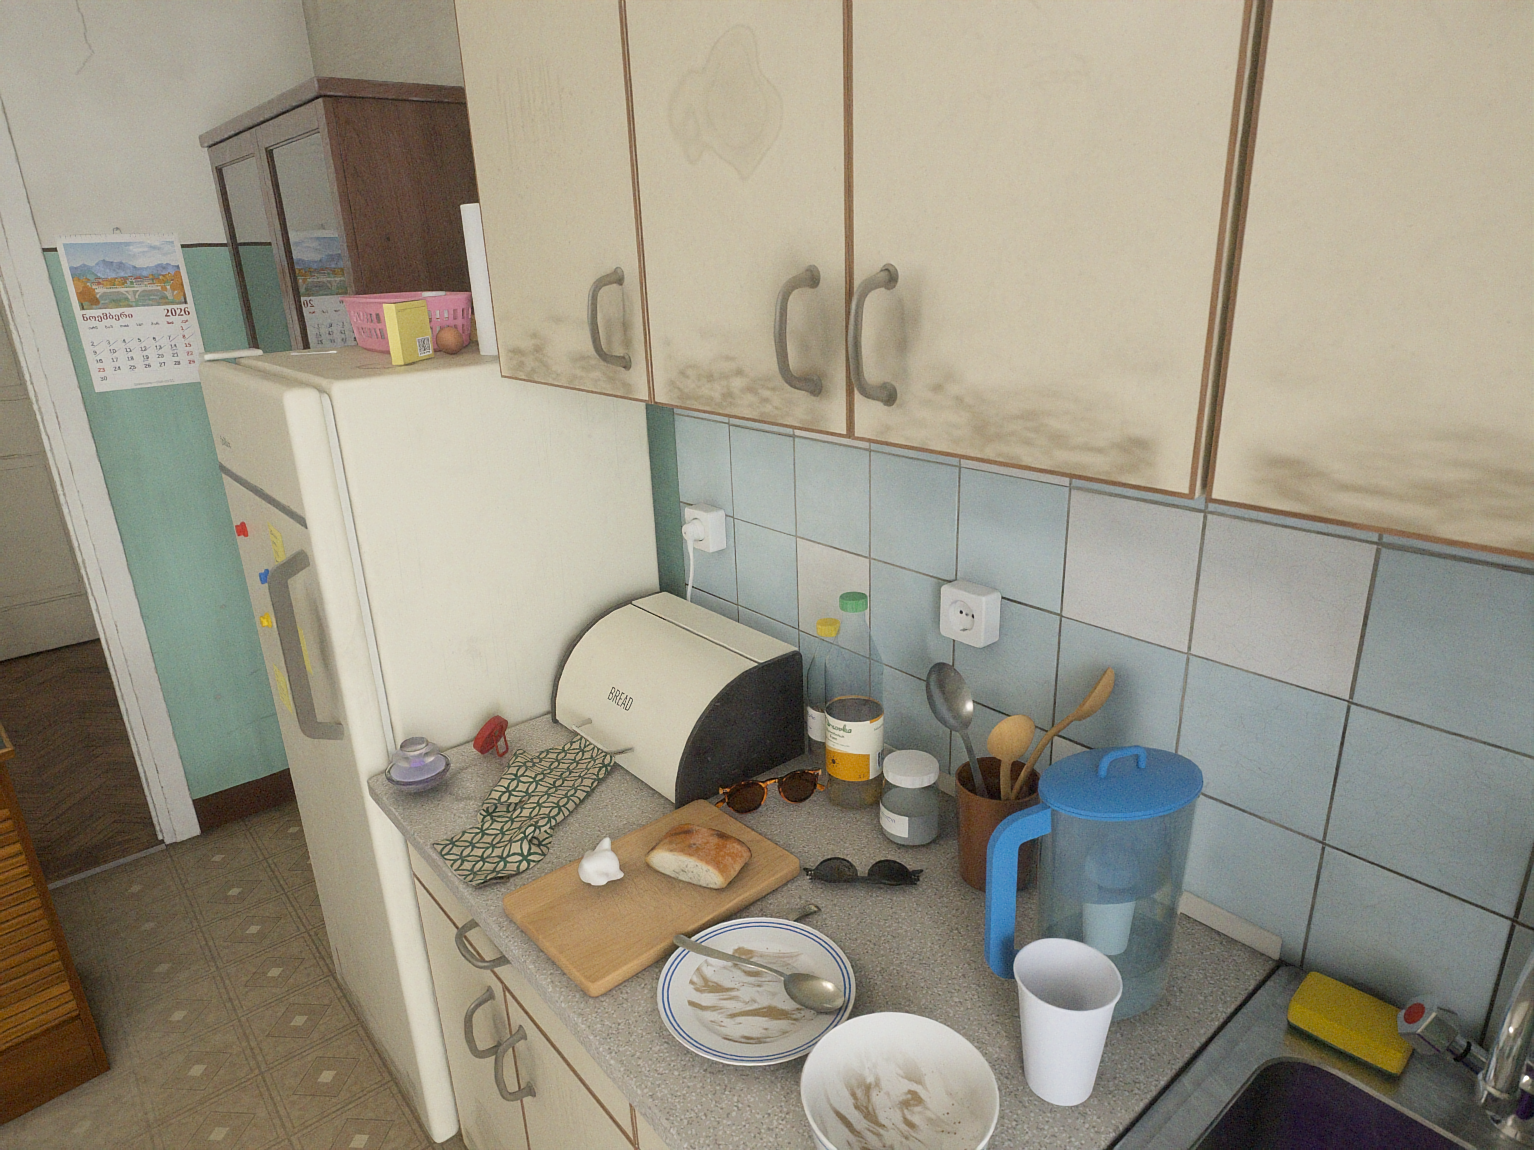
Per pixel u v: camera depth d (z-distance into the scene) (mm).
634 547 1642
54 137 2229
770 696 1349
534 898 1102
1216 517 930
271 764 2884
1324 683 889
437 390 1360
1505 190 470
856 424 855
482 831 1260
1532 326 475
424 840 1250
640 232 1044
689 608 1545
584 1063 1080
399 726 1444
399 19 2066
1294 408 569
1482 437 501
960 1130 799
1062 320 673
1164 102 584
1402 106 494
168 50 2327
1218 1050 885
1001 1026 922
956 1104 818
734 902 1084
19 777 3145
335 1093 1907
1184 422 623
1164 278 610
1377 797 877
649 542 1660
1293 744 925
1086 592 1064
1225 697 968
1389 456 537
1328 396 553
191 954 2308
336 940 1957
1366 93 504
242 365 1635
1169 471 639
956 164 709
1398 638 831
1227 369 593
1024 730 946
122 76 2282
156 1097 1914
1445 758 825
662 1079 878
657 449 1689
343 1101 1888
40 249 2251
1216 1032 916
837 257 824
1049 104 642
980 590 1162
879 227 780
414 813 1312
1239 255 572
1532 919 804
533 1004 1173
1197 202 583
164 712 2652
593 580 1604
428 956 1537
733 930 1040
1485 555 768
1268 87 539
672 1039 922
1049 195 658
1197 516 945
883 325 802
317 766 1663
